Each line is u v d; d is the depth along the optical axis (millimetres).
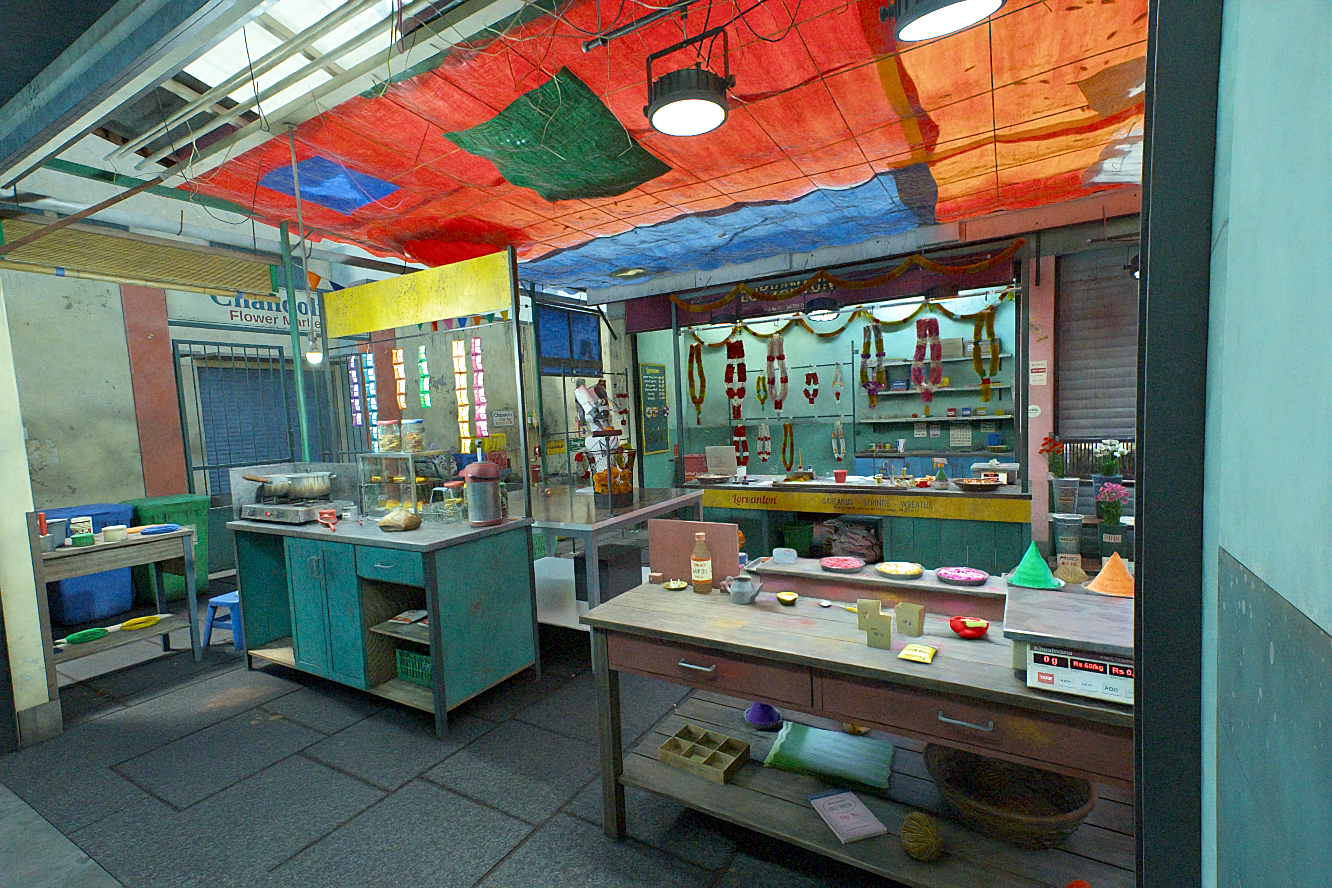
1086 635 1284
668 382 7648
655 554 2250
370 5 2131
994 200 4208
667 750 2086
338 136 2885
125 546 3388
